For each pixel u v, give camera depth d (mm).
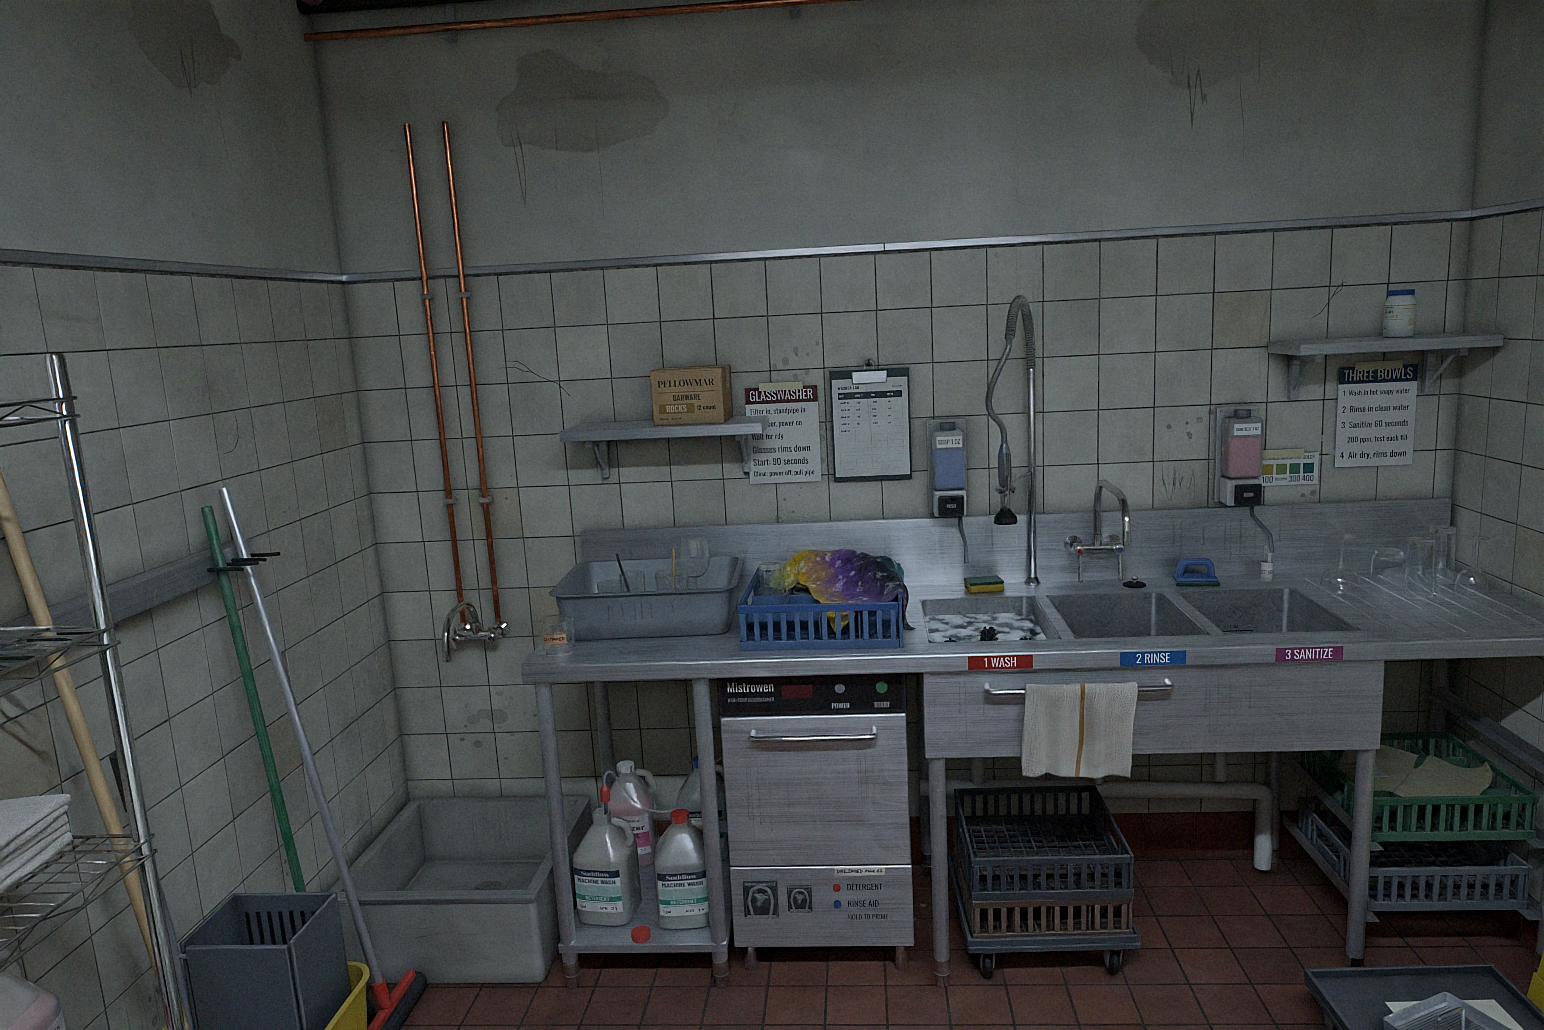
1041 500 3049
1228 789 3049
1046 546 3047
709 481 3103
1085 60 2815
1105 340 2950
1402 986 2401
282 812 2414
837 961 2808
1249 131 2821
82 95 2046
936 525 3057
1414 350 2900
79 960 1954
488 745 3314
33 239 1910
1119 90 2823
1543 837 2528
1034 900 2621
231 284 2510
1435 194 2821
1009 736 2520
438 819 3327
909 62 2845
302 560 2781
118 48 2152
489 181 2980
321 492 2892
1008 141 2867
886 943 2692
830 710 2577
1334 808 2728
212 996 2058
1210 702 2470
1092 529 3029
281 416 2706
